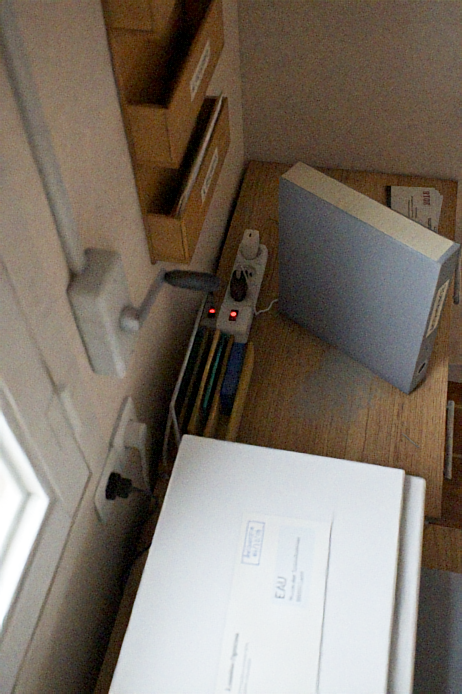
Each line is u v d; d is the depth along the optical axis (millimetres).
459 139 1523
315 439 1234
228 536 943
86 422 887
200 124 1185
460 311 1923
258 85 1520
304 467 995
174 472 1000
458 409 2090
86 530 942
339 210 1095
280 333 1367
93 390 909
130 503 1145
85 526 936
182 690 838
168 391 1284
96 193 829
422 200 1551
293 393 1289
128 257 970
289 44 1435
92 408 901
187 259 1046
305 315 1340
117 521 1089
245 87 1530
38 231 699
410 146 1560
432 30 1355
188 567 921
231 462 1005
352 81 1469
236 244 1506
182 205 995
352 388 1290
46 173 678
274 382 1304
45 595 847
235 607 887
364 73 1450
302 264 1246
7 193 621
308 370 1316
